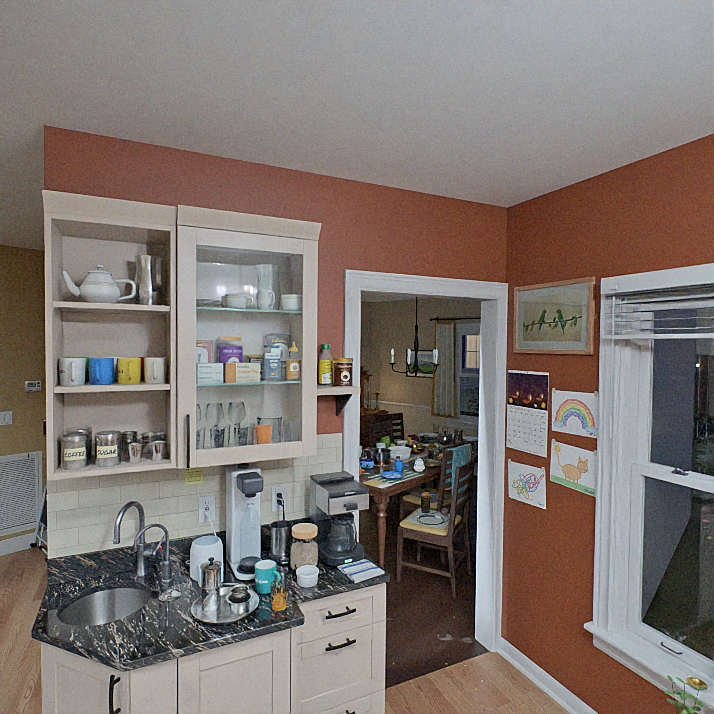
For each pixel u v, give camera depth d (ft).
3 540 13.418
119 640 4.921
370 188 7.909
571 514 7.904
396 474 13.055
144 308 5.622
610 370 7.202
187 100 5.267
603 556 7.321
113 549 6.341
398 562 12.089
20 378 13.652
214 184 6.811
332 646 6.034
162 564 6.219
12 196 8.808
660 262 6.557
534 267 8.603
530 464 8.711
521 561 8.924
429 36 4.138
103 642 4.886
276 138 6.218
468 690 8.332
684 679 6.248
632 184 6.917
